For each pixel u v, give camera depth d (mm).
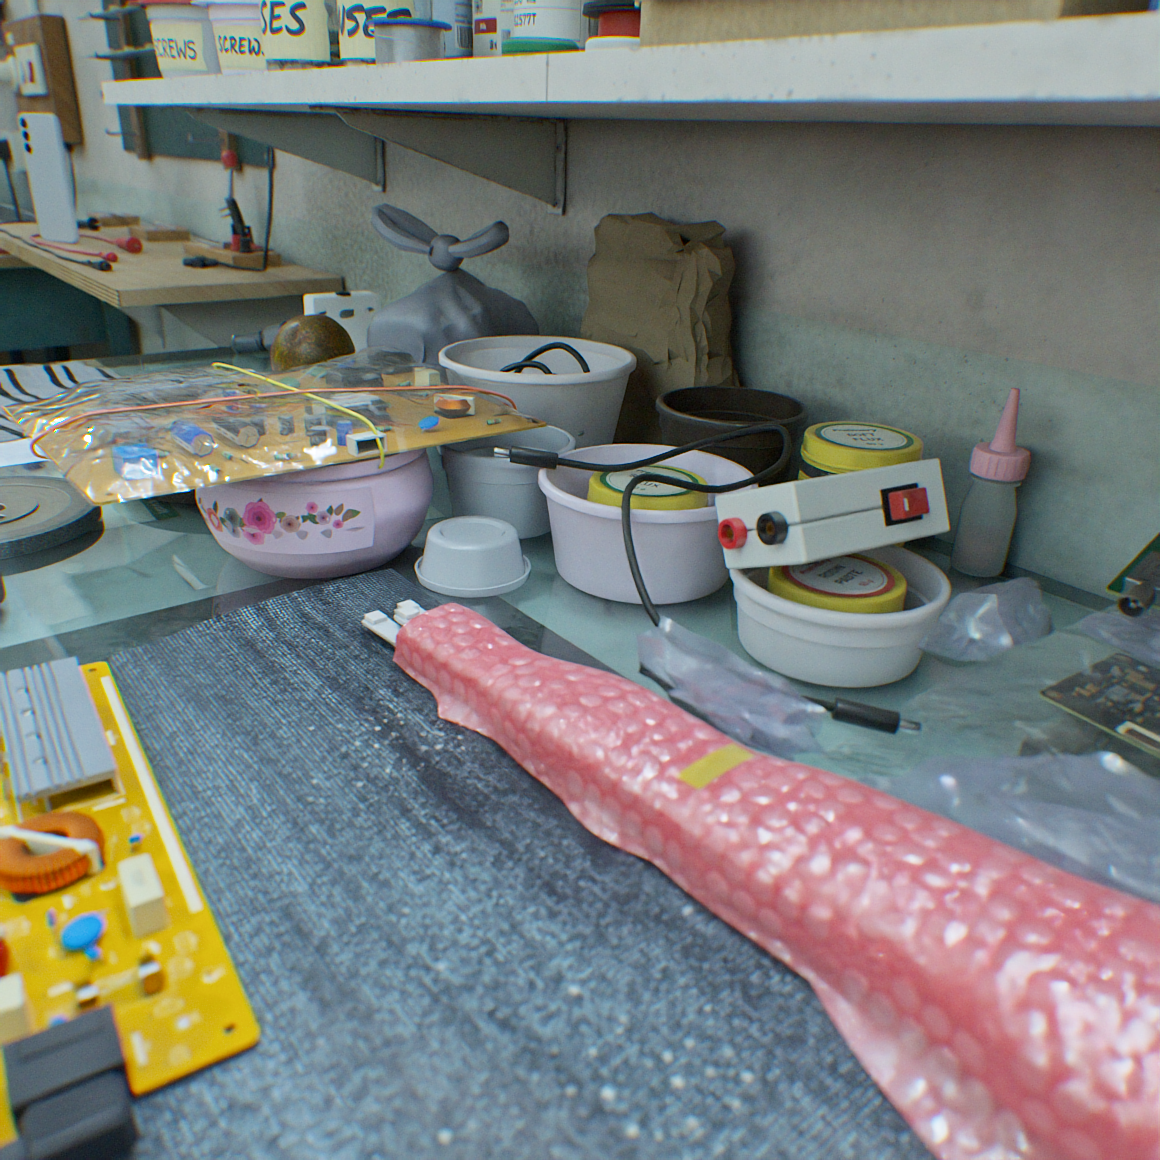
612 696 366
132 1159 226
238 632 463
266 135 971
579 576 520
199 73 888
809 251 648
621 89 401
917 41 299
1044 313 537
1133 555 530
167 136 1532
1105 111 339
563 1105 243
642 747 339
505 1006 270
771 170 656
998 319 558
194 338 1677
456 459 566
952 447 599
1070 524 553
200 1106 239
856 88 318
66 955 276
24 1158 212
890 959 256
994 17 322
